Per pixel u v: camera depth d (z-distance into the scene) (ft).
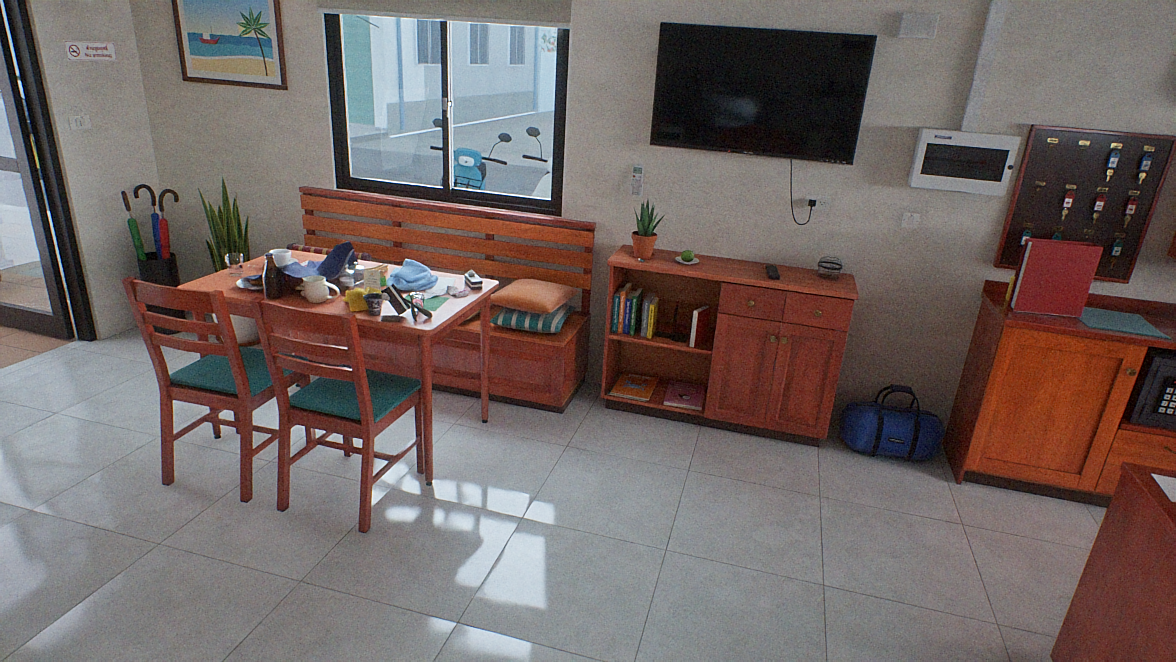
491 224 12.716
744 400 11.577
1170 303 10.464
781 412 11.500
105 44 12.917
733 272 11.158
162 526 8.810
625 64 11.346
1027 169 10.333
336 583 8.096
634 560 8.806
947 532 9.781
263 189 13.897
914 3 10.051
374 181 13.344
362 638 7.382
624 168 11.919
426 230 13.279
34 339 13.600
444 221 12.937
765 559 8.990
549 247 12.756
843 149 10.689
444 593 8.063
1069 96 9.952
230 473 9.950
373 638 7.392
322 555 8.515
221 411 10.414
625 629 7.739
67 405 11.385
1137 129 9.878
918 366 11.777
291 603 7.768
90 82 12.768
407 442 11.026
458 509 9.530
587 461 10.861
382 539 8.858
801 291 10.727
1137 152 9.914
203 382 9.300
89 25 12.590
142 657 6.980
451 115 12.627
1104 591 6.894
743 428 11.964
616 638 7.611
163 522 8.882
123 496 9.312
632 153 11.799
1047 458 10.430
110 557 8.244
